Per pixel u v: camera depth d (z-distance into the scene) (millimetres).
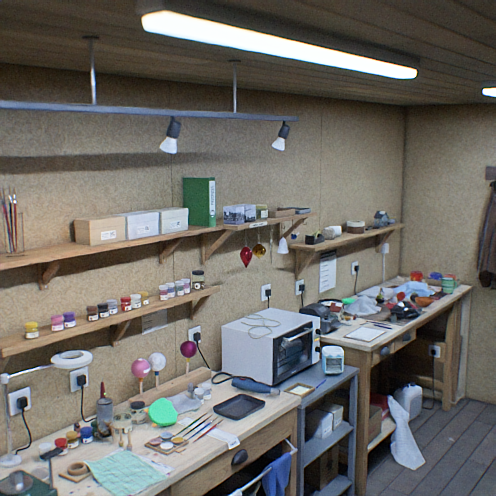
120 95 2529
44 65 2180
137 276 2709
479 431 4290
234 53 1891
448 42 1688
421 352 4651
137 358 2760
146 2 1118
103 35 1563
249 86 3045
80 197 2421
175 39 1627
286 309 3718
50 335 2195
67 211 2379
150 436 2399
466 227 4654
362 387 3402
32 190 2247
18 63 2122
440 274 4698
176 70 2345
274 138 3435
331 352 3142
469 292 4693
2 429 2249
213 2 1193
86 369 2521
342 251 4215
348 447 3587
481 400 4769
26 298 2273
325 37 1547
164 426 2473
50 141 2287
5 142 2143
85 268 2476
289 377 3152
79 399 2520
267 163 3406
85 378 2491
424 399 4822
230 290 3255
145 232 2537
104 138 2486
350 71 2392
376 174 4516
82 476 2091
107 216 2439
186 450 2290
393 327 3654
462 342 4780
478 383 4764
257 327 3122
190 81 2781
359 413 3437
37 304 2314
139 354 2768
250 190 3306
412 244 4932
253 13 1297
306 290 3883
